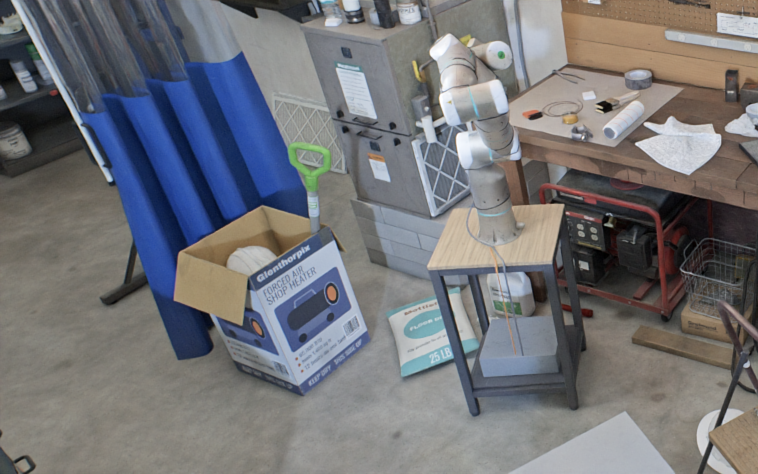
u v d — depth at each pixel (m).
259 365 3.157
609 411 3.067
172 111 2.983
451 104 2.177
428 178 3.453
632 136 3.065
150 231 2.909
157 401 3.122
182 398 3.136
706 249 3.734
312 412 3.069
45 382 3.216
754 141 2.980
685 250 3.503
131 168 2.788
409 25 3.201
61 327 3.509
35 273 3.856
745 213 3.774
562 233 3.009
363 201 3.674
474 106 2.196
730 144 3.004
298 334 3.054
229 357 3.337
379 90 3.229
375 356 3.338
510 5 3.716
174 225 3.119
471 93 2.196
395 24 3.213
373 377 3.231
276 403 3.110
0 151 4.668
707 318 3.378
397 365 3.291
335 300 3.191
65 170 4.747
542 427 2.999
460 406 3.092
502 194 2.671
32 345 3.408
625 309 3.598
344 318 3.256
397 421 3.027
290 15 4.201
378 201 3.638
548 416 3.046
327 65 3.281
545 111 3.262
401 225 3.644
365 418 3.041
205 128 3.013
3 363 3.313
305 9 4.278
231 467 2.844
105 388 3.185
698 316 3.390
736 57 3.332
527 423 3.016
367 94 3.272
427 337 3.331
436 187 3.506
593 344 3.397
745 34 3.234
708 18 3.288
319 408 3.086
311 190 2.898
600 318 3.544
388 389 3.173
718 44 3.302
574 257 3.487
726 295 3.438
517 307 3.497
